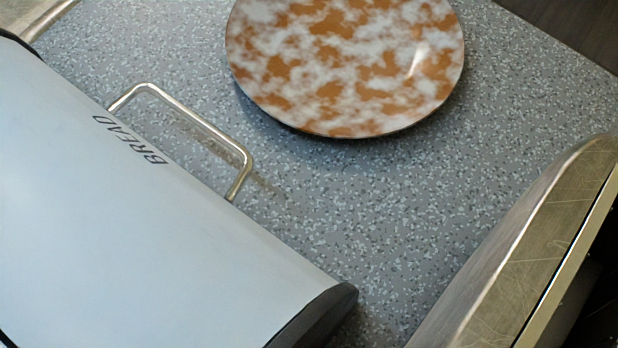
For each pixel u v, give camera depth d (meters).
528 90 0.532
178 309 0.287
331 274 0.453
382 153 0.500
